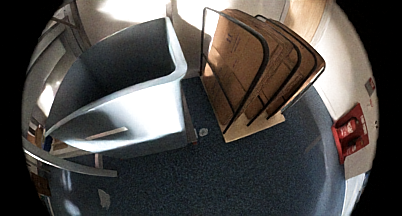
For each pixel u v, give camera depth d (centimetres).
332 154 61.0
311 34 64.4
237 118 65.2
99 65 36.0
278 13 46.4
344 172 43.3
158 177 60.2
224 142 71.5
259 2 40.5
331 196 36.3
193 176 61.6
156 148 47.5
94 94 39.8
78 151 41.3
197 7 44.3
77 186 44.2
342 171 45.8
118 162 61.9
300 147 68.6
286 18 54.2
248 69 36.9
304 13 40.2
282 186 56.0
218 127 76.2
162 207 51.5
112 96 12.8
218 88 63.3
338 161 54.8
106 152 35.3
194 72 92.3
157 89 15.8
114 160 62.2
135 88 13.3
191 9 44.9
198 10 46.3
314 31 58.0
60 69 29.9
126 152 41.9
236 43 38.6
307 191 49.9
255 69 33.6
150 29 33.8
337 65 51.7
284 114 82.5
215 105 71.6
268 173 61.4
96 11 20.5
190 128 64.3
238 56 40.1
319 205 37.8
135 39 34.9
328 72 73.3
